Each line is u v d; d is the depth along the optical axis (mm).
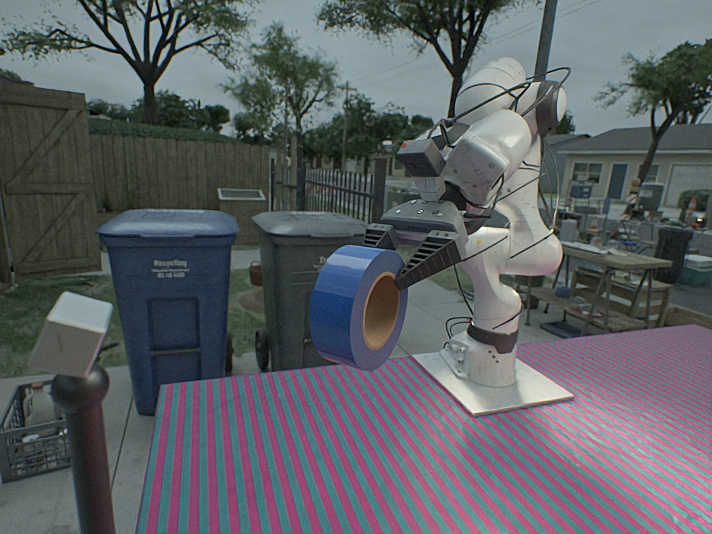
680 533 653
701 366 1252
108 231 1817
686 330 1549
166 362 2113
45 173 3931
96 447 236
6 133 3683
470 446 829
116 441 1949
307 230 2093
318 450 793
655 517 681
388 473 744
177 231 1892
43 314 3401
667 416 975
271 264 2228
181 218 2027
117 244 1834
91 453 234
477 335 1046
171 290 1980
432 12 5915
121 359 2704
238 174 6814
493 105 744
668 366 1239
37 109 3790
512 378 1060
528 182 957
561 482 746
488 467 773
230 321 3451
